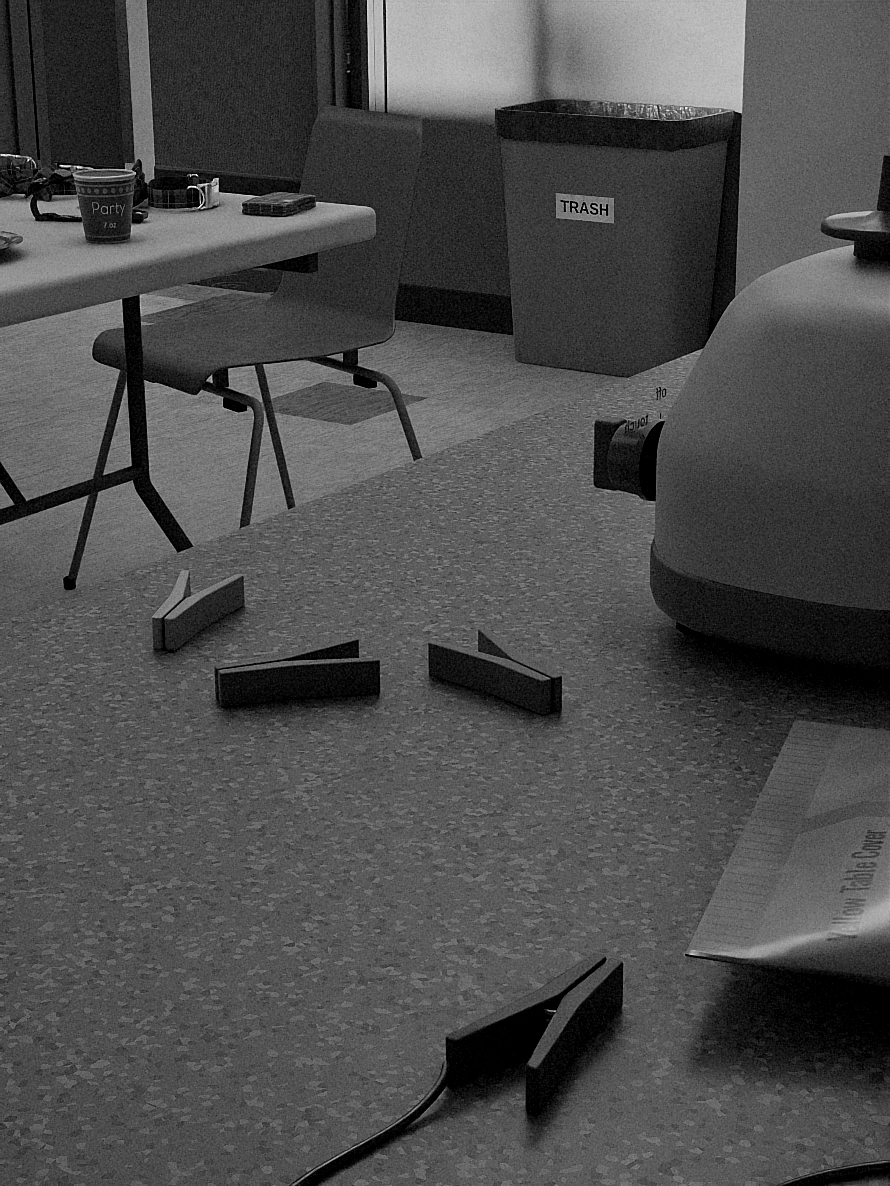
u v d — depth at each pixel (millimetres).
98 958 528
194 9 7482
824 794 569
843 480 671
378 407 4851
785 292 710
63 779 633
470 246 5596
